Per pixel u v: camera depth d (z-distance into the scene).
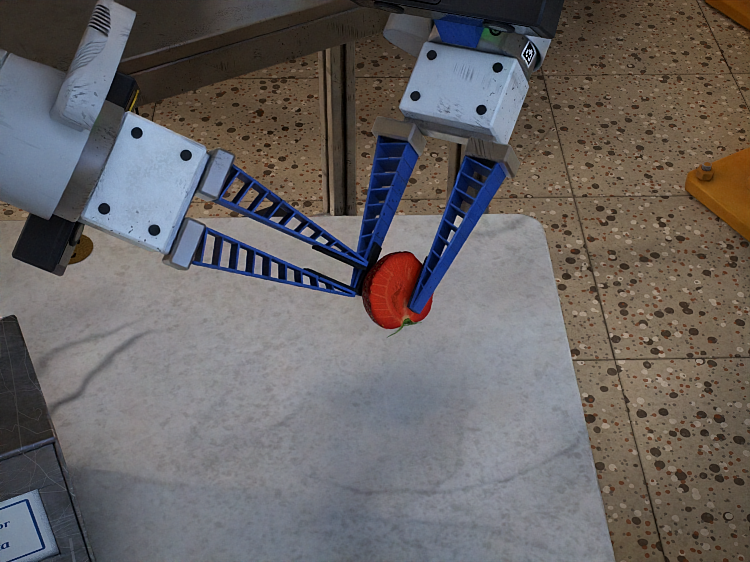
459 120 0.642
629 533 1.487
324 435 0.674
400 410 0.689
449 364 0.717
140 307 0.753
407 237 0.807
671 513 1.511
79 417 0.683
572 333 1.757
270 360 0.718
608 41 2.395
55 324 0.740
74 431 0.675
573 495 0.643
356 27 1.078
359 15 1.070
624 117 2.188
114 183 0.571
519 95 0.660
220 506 0.636
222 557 0.611
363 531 0.624
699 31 2.428
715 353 1.728
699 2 2.519
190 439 0.671
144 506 0.635
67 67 0.952
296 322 0.744
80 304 0.754
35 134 0.538
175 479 0.649
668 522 1.500
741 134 2.150
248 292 0.764
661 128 2.162
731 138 2.140
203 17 1.014
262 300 0.759
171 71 0.997
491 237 0.808
